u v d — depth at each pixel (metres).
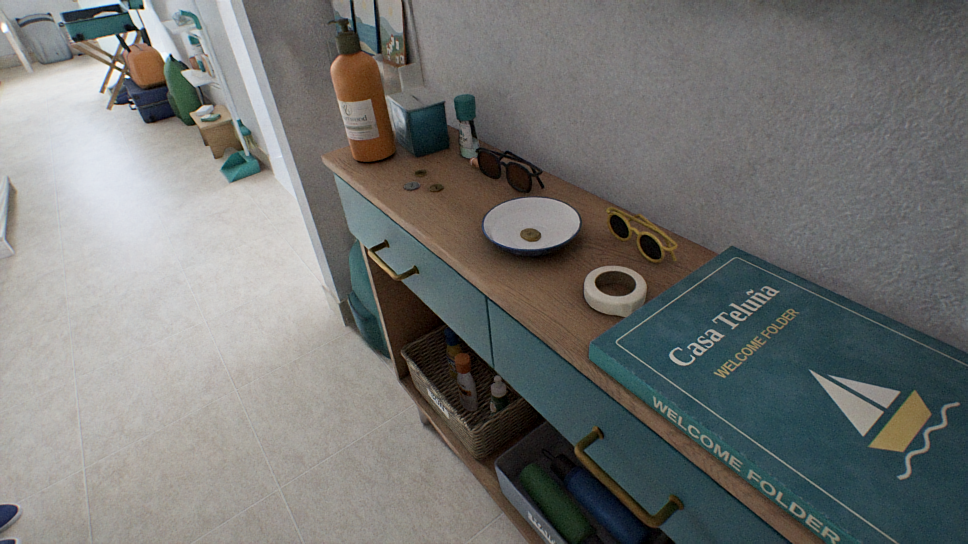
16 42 5.107
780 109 0.522
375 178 0.875
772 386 0.442
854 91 0.463
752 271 0.565
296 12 1.275
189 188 2.776
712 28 0.544
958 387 0.426
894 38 0.425
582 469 1.046
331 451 1.394
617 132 0.711
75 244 2.396
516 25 0.787
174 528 1.256
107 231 2.470
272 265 2.127
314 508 1.268
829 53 0.467
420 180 0.856
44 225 2.571
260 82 1.373
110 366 1.727
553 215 0.709
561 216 0.702
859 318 0.497
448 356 1.281
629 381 0.473
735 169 0.590
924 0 0.401
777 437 0.403
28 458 1.456
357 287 1.590
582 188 0.818
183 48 3.748
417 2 0.984
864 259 0.516
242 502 1.296
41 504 1.337
